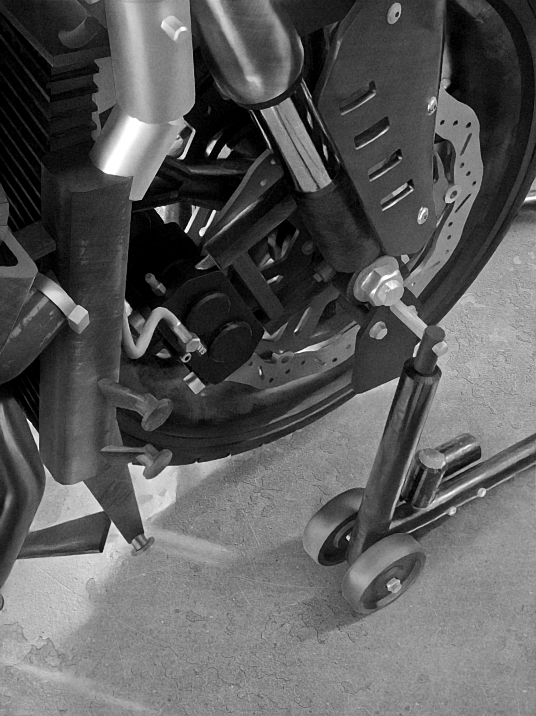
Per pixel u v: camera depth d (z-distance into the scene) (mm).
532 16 955
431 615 1136
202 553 1183
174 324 830
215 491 1232
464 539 1192
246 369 1001
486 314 1399
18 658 1109
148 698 1081
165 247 860
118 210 561
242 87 712
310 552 1131
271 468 1252
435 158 966
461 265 1157
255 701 1079
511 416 1297
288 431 1156
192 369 931
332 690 1085
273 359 1022
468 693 1083
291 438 1278
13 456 762
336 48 717
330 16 780
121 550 1186
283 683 1090
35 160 589
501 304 1410
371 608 1121
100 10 717
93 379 635
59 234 562
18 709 1075
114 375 644
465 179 1010
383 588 1107
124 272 595
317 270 921
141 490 1234
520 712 1071
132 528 876
